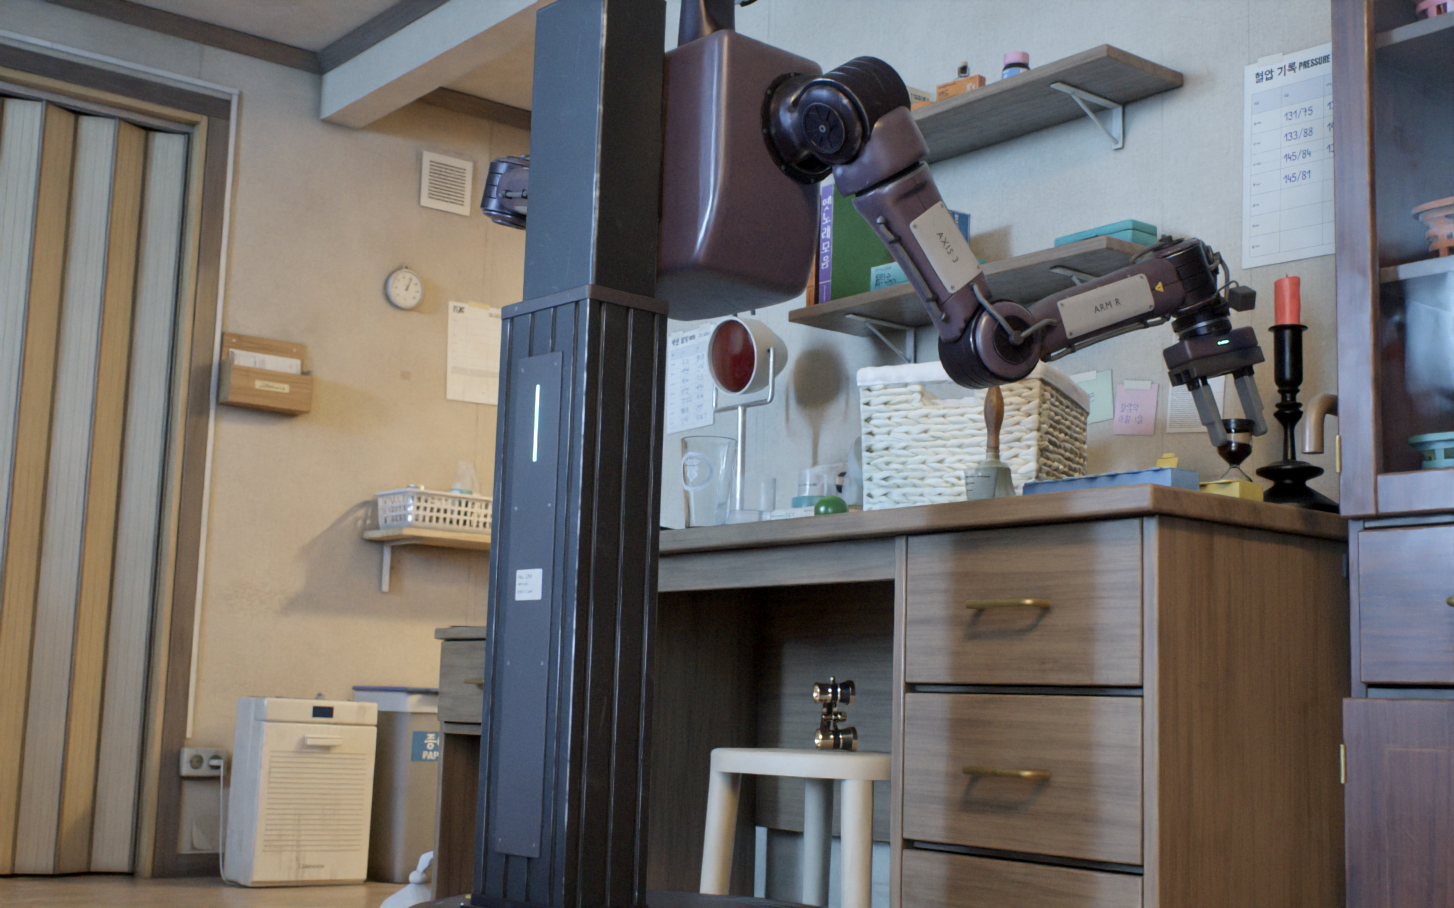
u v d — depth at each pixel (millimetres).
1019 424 2279
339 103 4949
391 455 5089
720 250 1909
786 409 3245
